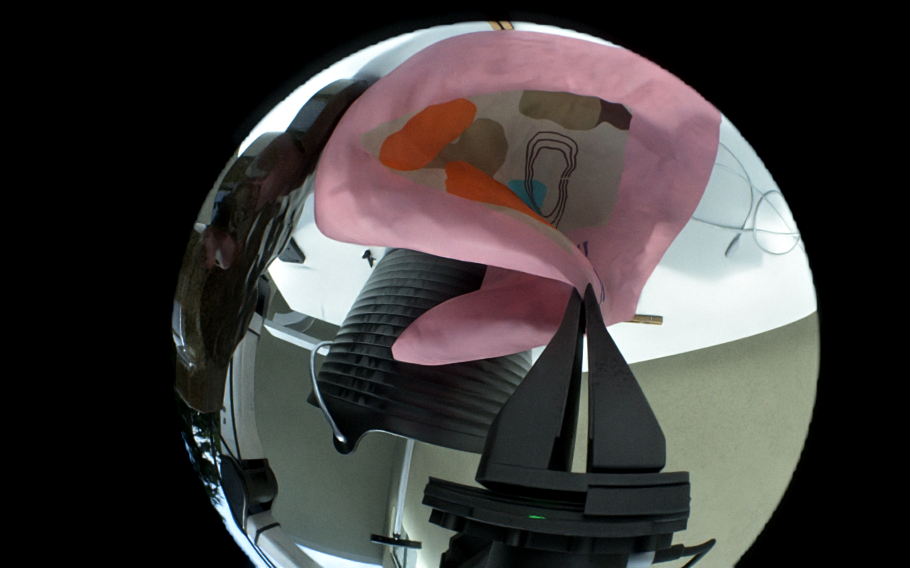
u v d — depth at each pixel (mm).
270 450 2241
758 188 90
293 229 148
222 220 53
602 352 83
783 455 190
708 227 181
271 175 67
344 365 242
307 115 70
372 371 231
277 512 2007
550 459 66
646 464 56
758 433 293
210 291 55
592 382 78
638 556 66
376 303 273
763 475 231
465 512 67
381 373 231
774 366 293
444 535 1294
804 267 95
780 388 264
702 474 390
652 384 599
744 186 106
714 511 313
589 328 92
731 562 140
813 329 149
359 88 83
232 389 177
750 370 357
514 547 71
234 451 163
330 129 96
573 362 86
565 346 89
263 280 268
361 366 234
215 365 75
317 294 529
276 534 165
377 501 2832
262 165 54
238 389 199
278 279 469
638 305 360
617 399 71
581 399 809
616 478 56
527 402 79
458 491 73
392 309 263
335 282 458
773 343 304
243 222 67
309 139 87
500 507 66
